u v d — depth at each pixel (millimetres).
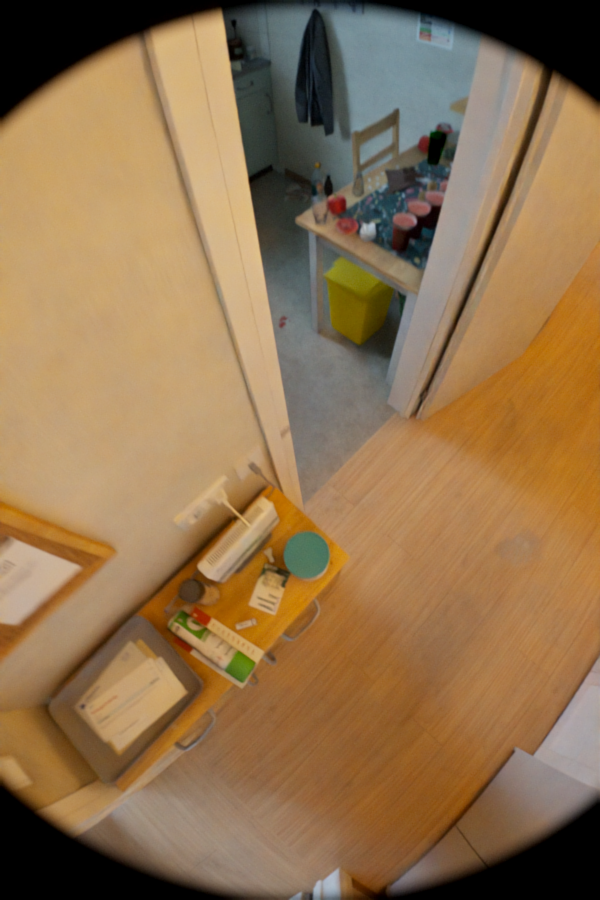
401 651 1670
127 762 836
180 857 1343
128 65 255
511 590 1752
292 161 2918
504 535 1855
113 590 845
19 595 571
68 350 401
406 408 2045
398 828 1384
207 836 1387
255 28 2140
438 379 1774
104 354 440
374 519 1909
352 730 1550
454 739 1517
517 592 1747
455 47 1554
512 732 1513
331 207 1667
